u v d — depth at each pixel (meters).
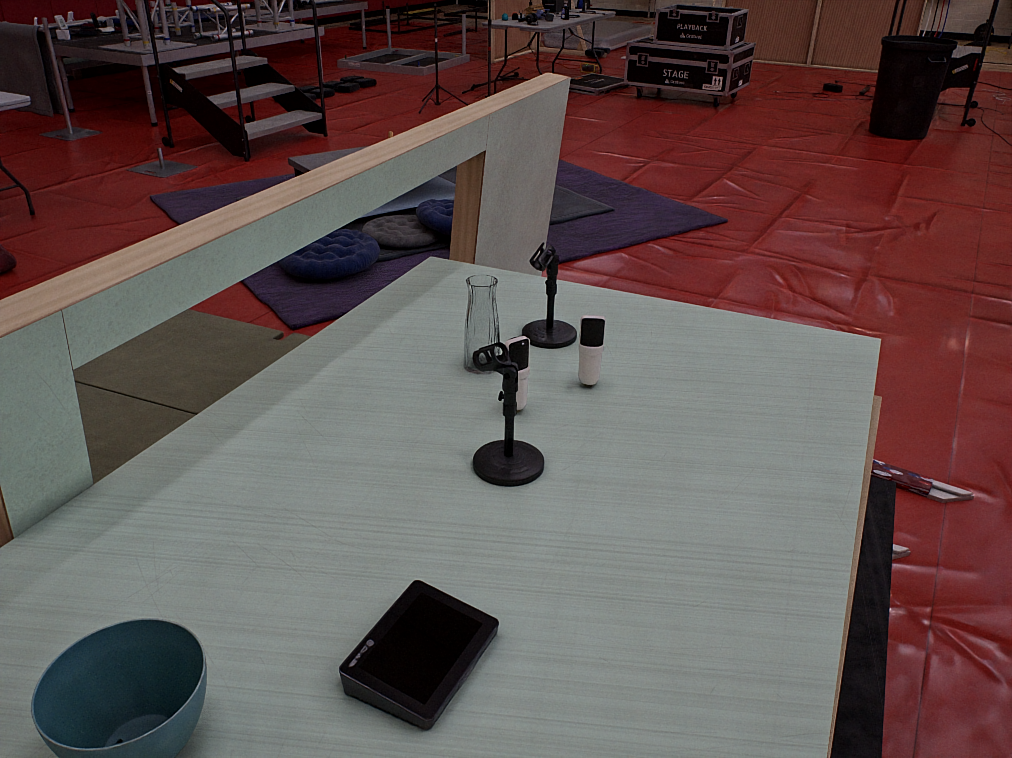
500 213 2.864
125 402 3.256
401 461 1.530
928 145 7.293
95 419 3.147
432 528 1.366
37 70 7.027
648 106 8.574
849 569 1.295
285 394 1.733
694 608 1.218
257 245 1.678
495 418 1.663
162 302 1.478
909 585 2.514
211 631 1.167
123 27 7.456
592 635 1.170
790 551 1.329
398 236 4.772
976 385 3.587
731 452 1.570
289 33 8.630
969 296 4.422
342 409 1.684
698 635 1.173
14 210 5.431
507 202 2.894
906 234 5.263
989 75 10.516
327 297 4.266
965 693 2.168
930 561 2.608
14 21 9.515
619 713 1.057
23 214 5.364
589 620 1.194
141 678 1.040
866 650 1.643
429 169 2.273
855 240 5.154
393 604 1.161
